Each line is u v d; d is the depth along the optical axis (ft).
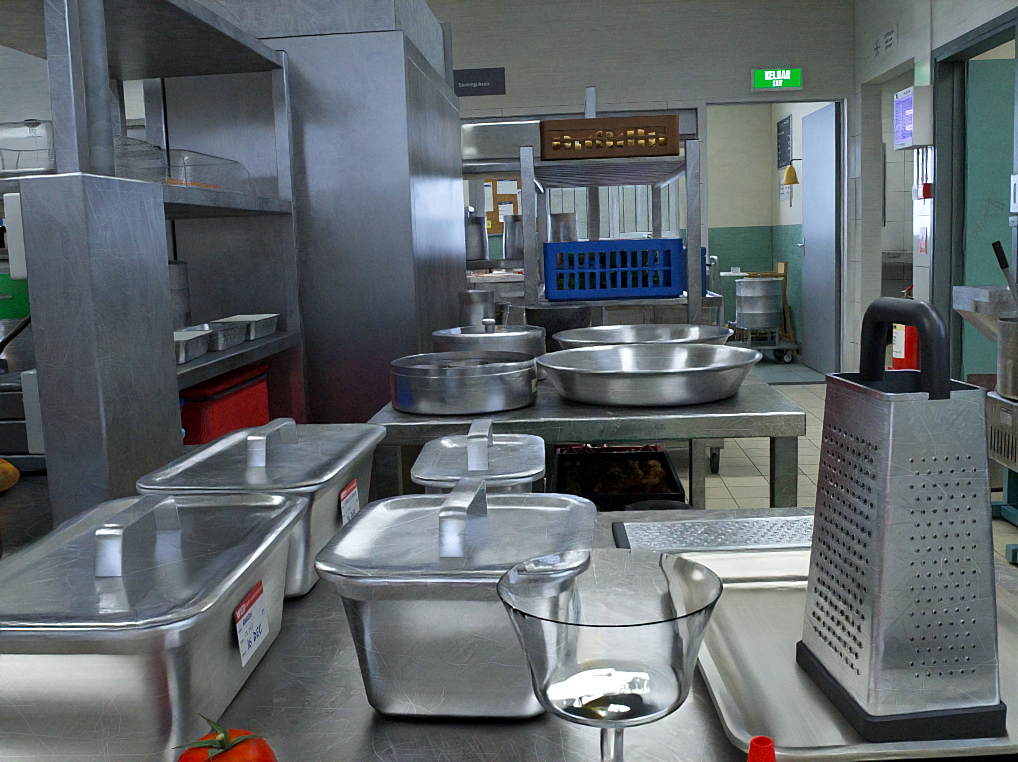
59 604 1.706
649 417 5.104
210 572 1.857
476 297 8.528
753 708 1.876
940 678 1.751
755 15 22.972
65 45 4.769
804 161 26.750
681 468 15.968
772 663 2.092
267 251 9.089
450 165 11.929
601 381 5.318
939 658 1.748
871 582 1.754
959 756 1.663
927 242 18.643
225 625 1.872
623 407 5.385
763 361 28.713
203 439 7.251
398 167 8.902
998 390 11.520
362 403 9.232
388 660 1.872
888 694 1.746
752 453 16.842
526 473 2.516
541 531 2.046
